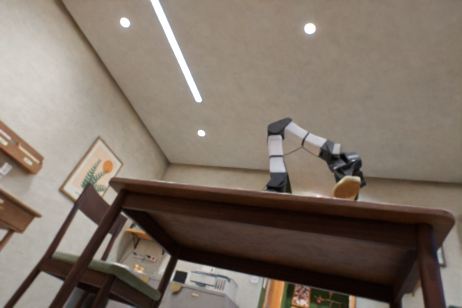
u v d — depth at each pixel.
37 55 2.522
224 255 1.496
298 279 1.331
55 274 1.162
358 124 2.872
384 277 1.175
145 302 1.291
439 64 2.204
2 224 2.003
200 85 3.036
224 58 2.693
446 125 2.606
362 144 3.067
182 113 3.462
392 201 3.209
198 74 2.927
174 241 1.541
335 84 2.589
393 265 1.067
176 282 2.696
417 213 0.783
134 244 3.622
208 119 3.421
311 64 2.499
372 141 2.996
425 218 0.787
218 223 1.199
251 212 0.980
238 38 2.493
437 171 3.076
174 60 2.868
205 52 2.697
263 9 2.240
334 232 0.865
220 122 3.406
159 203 1.104
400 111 2.623
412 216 0.796
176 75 3.016
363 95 2.598
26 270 2.520
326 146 1.208
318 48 2.368
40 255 2.628
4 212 1.974
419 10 1.961
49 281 2.721
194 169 4.271
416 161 3.046
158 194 1.136
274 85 2.781
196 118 3.465
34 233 2.568
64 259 1.173
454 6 1.891
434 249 0.759
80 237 3.018
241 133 3.458
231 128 3.436
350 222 0.873
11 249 2.399
